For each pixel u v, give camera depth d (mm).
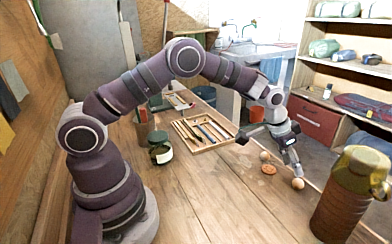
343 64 1663
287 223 411
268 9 2345
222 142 651
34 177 416
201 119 818
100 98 277
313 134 2061
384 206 1377
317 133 2014
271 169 543
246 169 559
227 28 2250
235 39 2148
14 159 325
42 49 637
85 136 271
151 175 559
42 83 559
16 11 489
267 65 1943
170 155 587
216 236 398
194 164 590
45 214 382
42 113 503
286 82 2543
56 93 675
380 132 1787
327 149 1974
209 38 2136
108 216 323
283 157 472
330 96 2004
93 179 303
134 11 1811
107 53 916
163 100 989
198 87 2412
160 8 1892
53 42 594
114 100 275
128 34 924
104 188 317
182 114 857
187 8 1989
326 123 1896
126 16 1804
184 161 604
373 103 1620
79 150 278
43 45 659
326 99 1924
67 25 808
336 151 1883
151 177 553
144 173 568
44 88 565
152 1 1838
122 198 335
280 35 2562
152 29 1949
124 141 717
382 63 1641
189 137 674
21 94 405
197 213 446
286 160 476
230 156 612
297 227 402
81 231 289
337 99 1800
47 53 684
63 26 804
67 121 264
